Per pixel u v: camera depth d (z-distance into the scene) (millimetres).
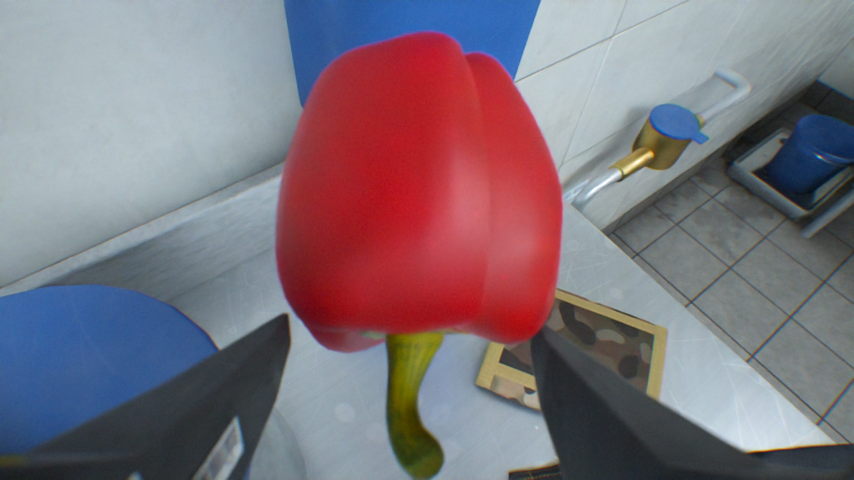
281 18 321
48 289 222
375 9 217
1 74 248
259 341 104
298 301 105
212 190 390
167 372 201
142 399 80
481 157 104
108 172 323
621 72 712
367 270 97
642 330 365
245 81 338
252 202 364
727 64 1005
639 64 731
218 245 375
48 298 219
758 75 1235
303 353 366
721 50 918
